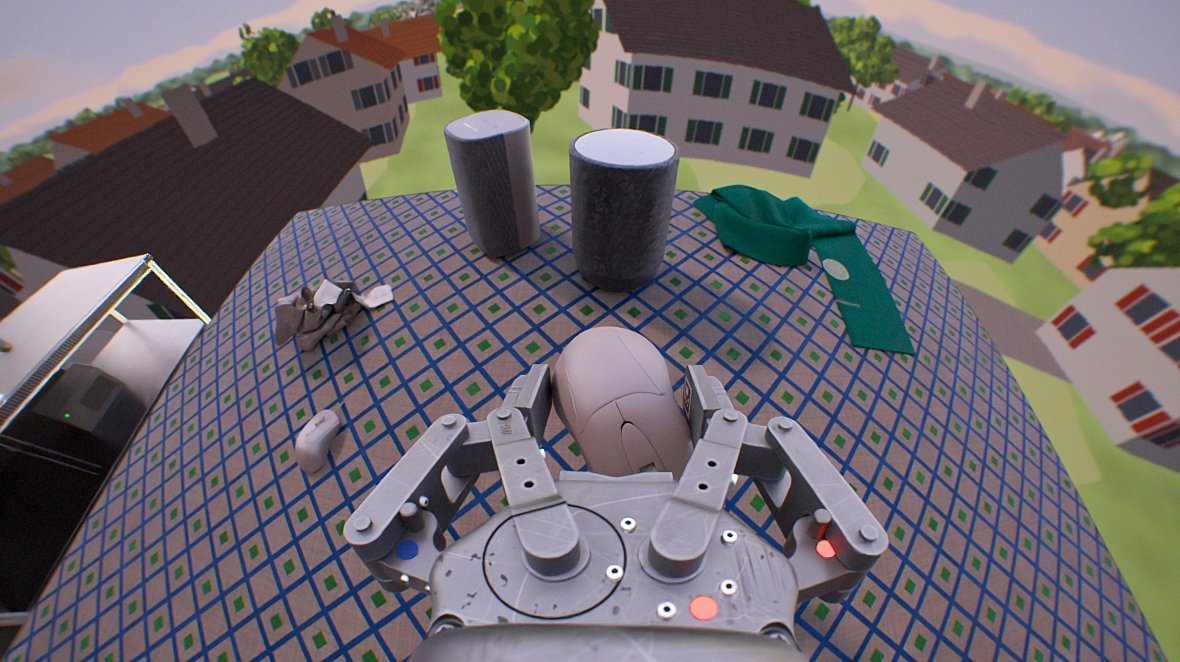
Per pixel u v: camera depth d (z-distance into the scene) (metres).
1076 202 3.290
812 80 6.261
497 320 0.542
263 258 0.678
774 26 5.798
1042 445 0.371
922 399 0.450
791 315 0.557
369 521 0.070
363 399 0.452
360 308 0.560
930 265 0.686
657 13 6.664
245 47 5.309
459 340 0.518
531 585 0.062
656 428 0.136
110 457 0.780
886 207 6.753
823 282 0.612
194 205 6.771
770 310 0.562
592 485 0.090
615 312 0.553
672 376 0.485
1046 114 3.149
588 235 0.482
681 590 0.060
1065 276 3.798
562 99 8.986
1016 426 0.401
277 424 0.415
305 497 0.355
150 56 4.004
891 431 0.420
